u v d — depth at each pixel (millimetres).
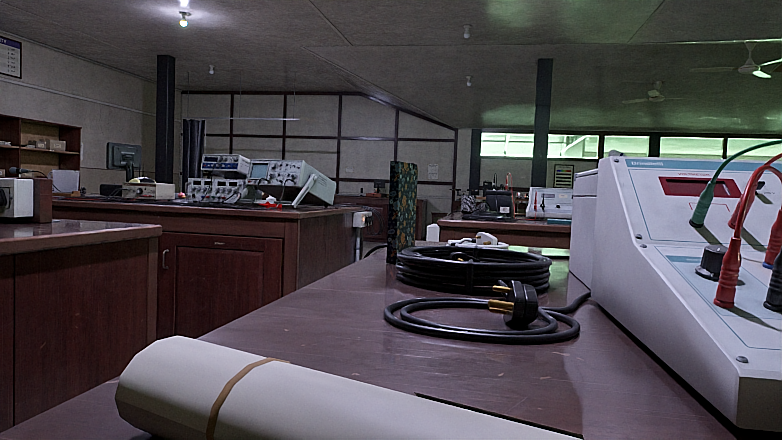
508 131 10499
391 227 825
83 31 7357
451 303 529
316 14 6233
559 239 2197
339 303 528
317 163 11265
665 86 8055
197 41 7636
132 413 222
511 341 408
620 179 501
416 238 10216
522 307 445
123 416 227
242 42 7591
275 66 9029
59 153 8531
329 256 2893
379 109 10972
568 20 6083
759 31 5564
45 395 1069
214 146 11677
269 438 184
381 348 384
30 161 8023
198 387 208
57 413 257
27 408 1029
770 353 272
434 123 10755
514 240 2230
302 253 2479
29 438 231
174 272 2509
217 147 11665
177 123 11672
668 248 424
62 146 8261
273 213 2400
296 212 2387
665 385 330
